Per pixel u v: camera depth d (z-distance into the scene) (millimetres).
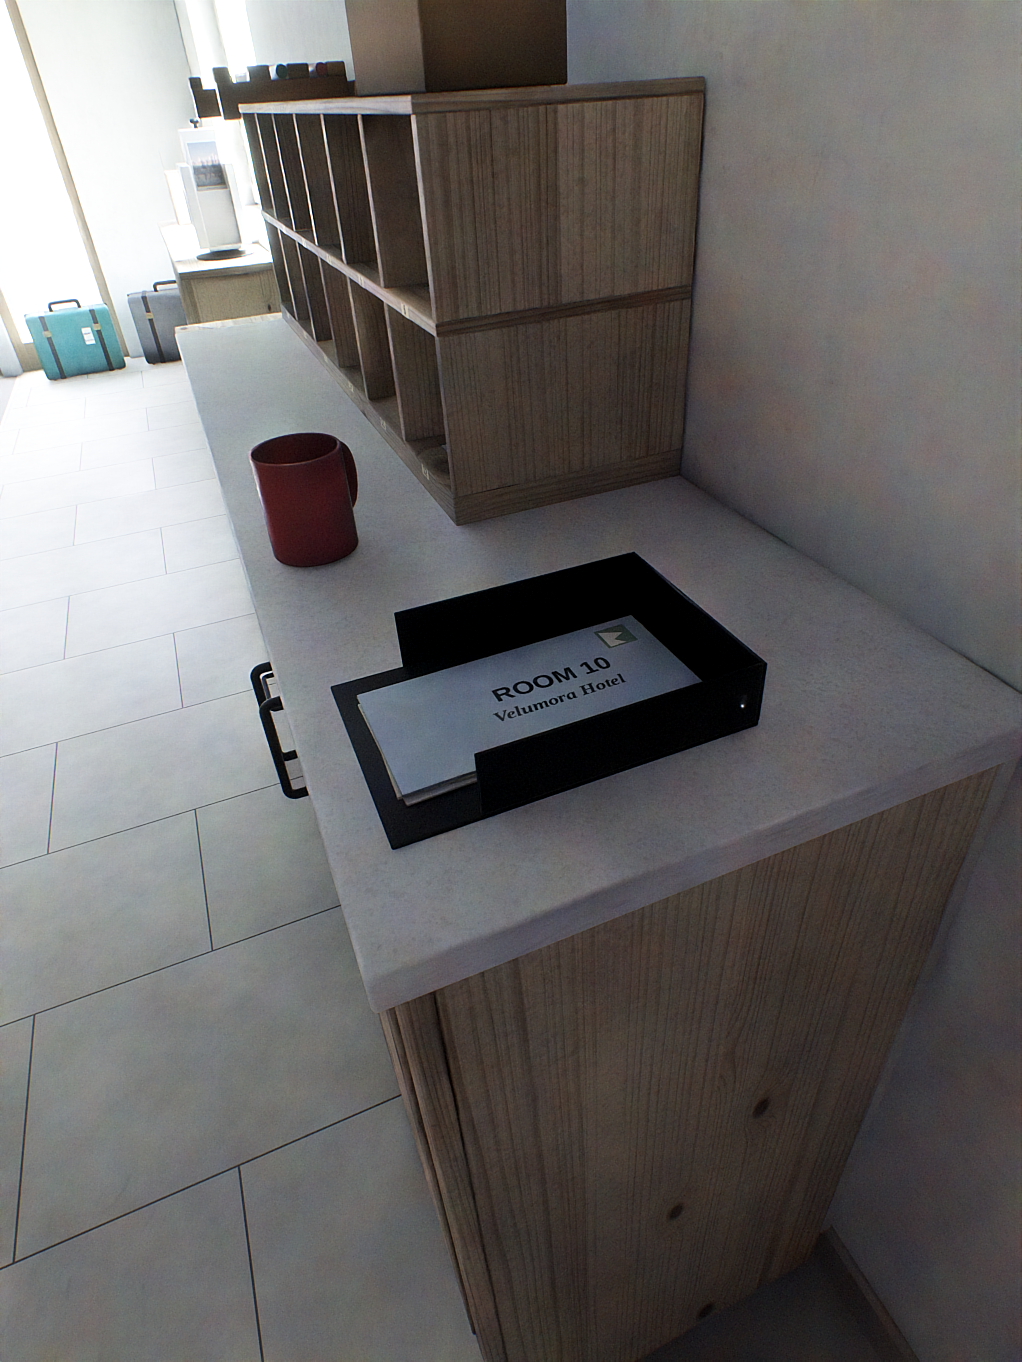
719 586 680
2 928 1556
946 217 509
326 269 1104
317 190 1052
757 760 506
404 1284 1058
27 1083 1304
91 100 4375
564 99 639
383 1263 1078
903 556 616
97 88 4359
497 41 698
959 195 497
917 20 492
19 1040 1365
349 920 425
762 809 473
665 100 669
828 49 557
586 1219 688
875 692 555
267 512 726
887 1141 849
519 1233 648
